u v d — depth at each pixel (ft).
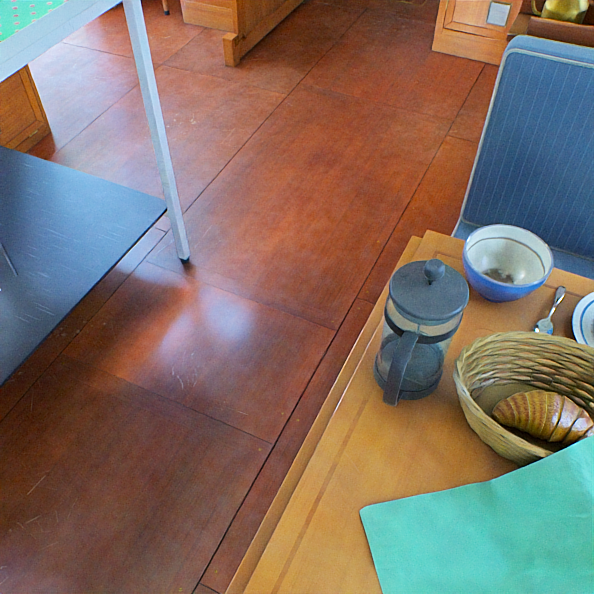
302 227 6.912
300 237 6.812
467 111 8.301
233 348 5.871
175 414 5.426
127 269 6.544
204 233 6.875
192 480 5.034
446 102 8.443
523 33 3.774
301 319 6.082
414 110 8.325
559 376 2.739
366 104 8.430
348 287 6.337
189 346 5.894
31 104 7.682
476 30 8.820
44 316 5.161
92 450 5.220
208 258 6.631
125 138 8.027
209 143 7.923
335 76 8.904
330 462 2.496
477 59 9.151
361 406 2.657
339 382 2.826
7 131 7.502
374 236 6.801
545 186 4.170
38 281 5.413
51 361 5.807
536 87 3.695
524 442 2.232
